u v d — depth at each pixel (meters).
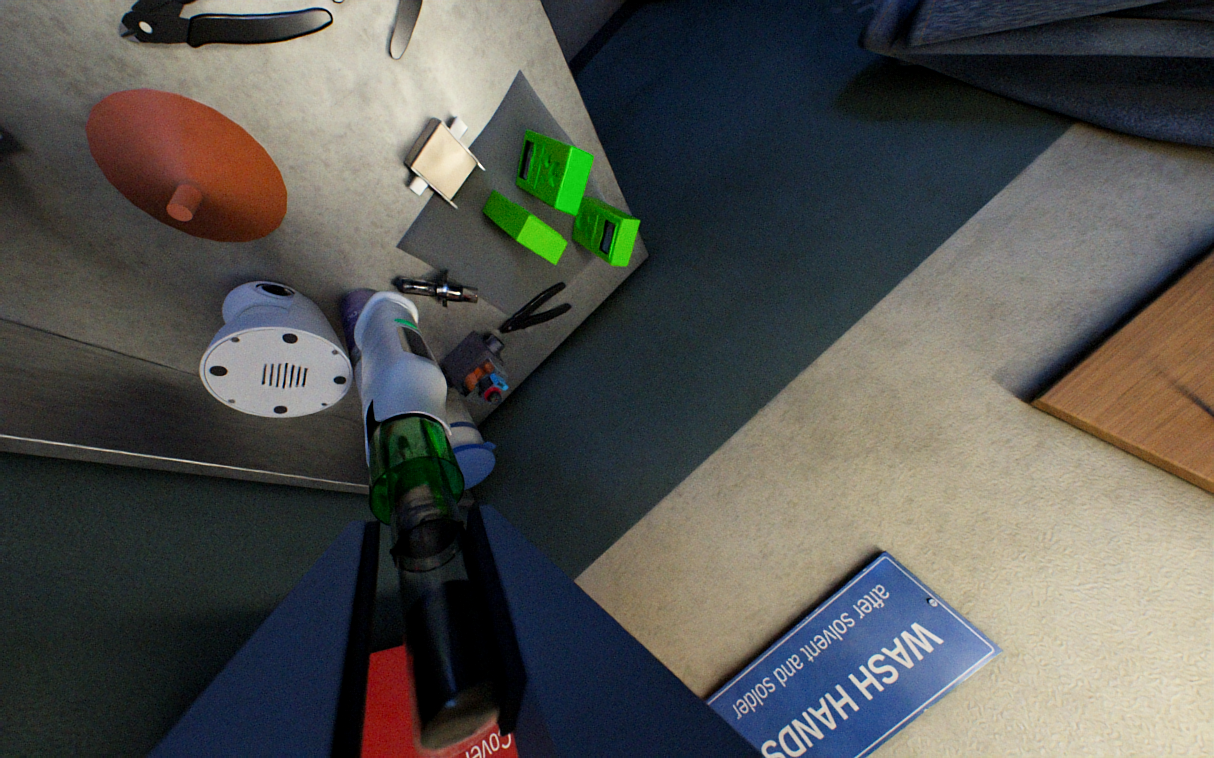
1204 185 0.311
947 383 0.341
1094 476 0.276
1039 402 0.297
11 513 0.204
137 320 0.293
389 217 0.344
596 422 0.513
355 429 0.458
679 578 0.385
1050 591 0.265
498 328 0.502
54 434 0.228
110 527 0.231
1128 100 0.344
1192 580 0.239
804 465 0.371
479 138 0.343
